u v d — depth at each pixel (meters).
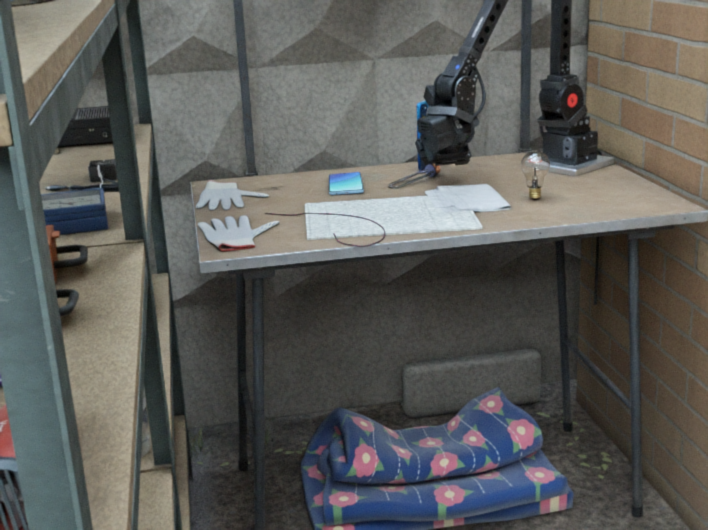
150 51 2.317
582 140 2.252
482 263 2.662
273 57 2.377
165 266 2.320
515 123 2.539
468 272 2.662
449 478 2.296
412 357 2.718
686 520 2.214
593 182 2.167
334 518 2.160
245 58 2.278
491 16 2.092
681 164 2.071
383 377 2.721
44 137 0.480
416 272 2.625
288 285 2.572
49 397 0.457
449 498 2.177
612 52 2.341
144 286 1.232
